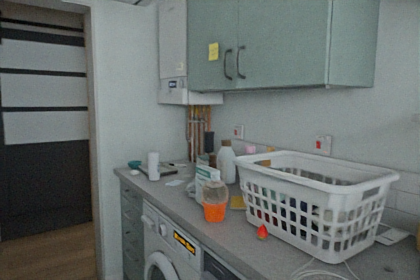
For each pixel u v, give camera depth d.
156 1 2.057
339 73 0.950
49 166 2.907
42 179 2.883
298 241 0.896
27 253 2.541
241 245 0.925
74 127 3.005
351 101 1.172
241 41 1.228
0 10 2.548
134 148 2.077
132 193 1.778
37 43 2.738
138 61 2.027
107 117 1.943
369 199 0.833
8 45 2.610
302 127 1.383
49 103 2.849
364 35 1.016
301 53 0.976
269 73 1.104
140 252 1.724
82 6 1.815
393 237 0.987
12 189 2.744
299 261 0.835
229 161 1.585
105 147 1.956
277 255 0.867
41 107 2.801
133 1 1.899
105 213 2.004
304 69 0.970
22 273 2.249
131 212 1.820
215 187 1.088
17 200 2.777
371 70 1.069
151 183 1.608
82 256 2.500
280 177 0.878
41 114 2.819
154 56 2.092
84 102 3.036
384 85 1.063
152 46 2.075
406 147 1.016
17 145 2.719
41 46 2.759
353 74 1.000
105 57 1.895
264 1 1.102
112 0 1.883
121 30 1.936
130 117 2.036
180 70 1.759
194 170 1.917
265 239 0.967
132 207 1.797
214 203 1.079
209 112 1.902
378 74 1.078
